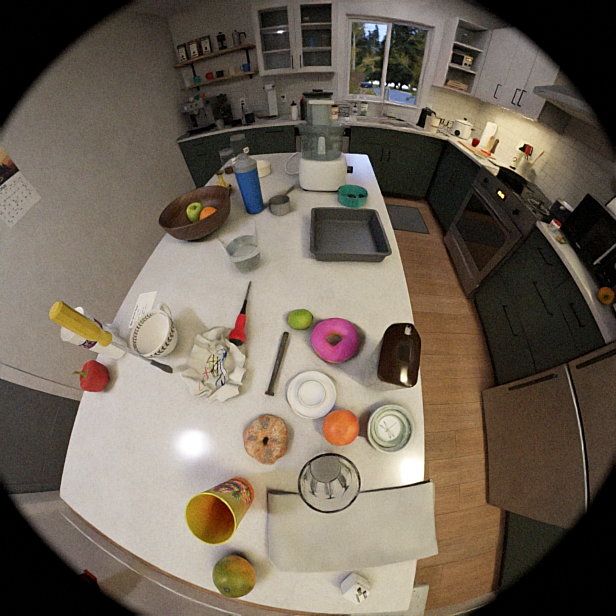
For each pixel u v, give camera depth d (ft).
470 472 2.788
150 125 4.596
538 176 3.219
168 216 2.126
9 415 1.762
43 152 1.927
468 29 2.416
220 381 1.319
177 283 1.858
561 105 1.385
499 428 2.745
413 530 0.745
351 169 2.468
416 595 1.257
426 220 6.901
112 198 4.156
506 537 1.745
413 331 0.957
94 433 1.086
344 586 0.580
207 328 1.580
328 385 1.294
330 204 2.410
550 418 1.736
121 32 1.937
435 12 2.362
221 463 1.057
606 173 1.346
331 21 3.033
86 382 1.111
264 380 1.350
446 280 5.350
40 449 2.270
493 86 2.989
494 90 3.025
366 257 1.781
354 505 0.880
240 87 5.590
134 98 3.578
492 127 4.128
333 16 2.885
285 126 5.710
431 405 3.664
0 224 1.514
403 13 2.711
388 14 2.862
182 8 2.571
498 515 2.123
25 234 2.079
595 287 1.557
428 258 5.828
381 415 1.154
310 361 1.408
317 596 0.573
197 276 1.886
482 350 4.157
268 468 1.046
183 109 5.296
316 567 0.653
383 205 2.385
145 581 1.482
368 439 1.110
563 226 2.145
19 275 2.078
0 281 1.685
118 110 3.288
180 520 0.830
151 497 0.891
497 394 3.038
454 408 3.557
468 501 2.471
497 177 3.255
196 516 0.656
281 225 2.216
